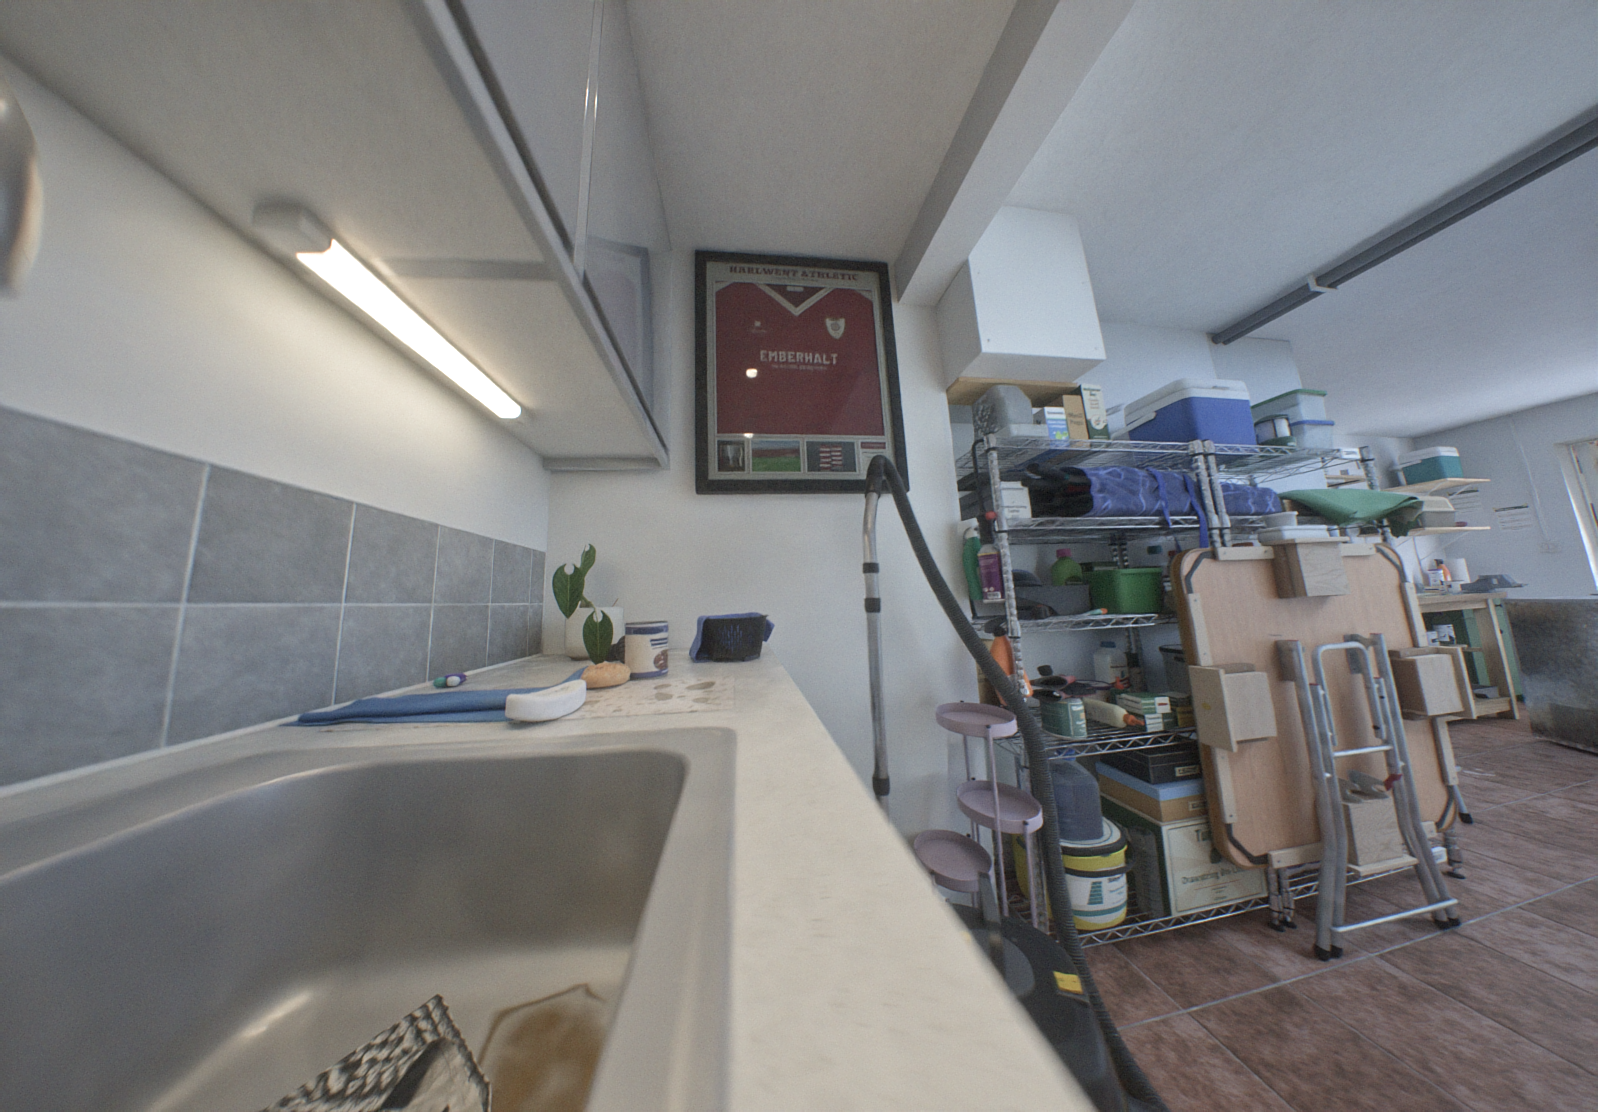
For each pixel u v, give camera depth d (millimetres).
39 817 200
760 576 1088
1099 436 1202
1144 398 1387
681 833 191
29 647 245
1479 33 717
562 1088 203
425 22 227
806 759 280
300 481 438
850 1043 96
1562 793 1366
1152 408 1358
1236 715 933
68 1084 159
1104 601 1158
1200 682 978
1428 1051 650
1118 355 1649
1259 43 766
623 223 648
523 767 304
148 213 307
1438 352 1875
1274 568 1058
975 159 838
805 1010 105
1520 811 1296
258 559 389
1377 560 1097
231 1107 187
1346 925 858
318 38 245
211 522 351
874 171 989
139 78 251
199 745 333
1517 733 1928
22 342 245
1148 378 1650
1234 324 1648
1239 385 1282
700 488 1069
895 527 1155
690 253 1215
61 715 258
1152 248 1296
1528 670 1845
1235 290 1483
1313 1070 652
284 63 255
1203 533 1109
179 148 297
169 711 318
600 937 286
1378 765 996
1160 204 1139
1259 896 964
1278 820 952
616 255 607
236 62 251
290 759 296
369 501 526
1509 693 2136
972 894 979
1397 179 1033
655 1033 99
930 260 1106
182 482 330
